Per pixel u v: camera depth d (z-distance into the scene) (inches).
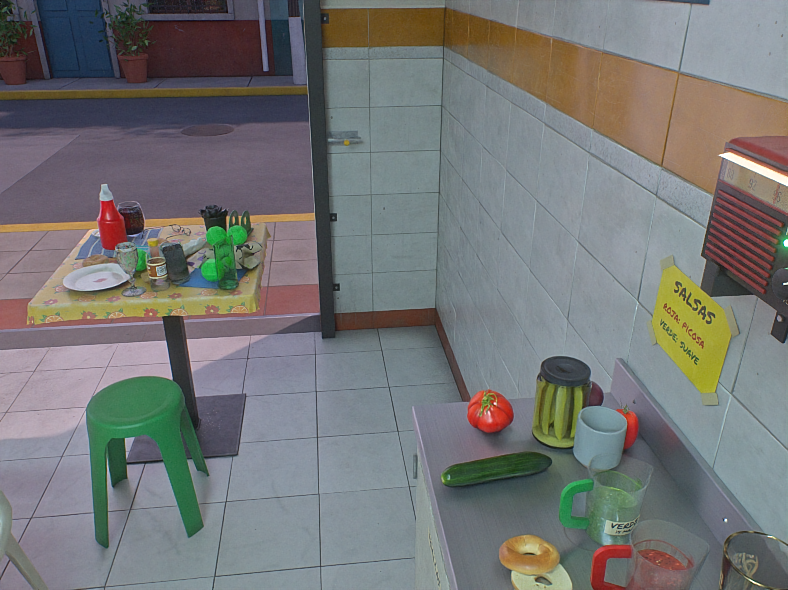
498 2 81.66
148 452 103.00
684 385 43.73
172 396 85.92
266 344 133.04
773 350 34.95
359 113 119.51
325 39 113.56
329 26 112.76
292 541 87.34
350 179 124.55
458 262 113.14
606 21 52.50
